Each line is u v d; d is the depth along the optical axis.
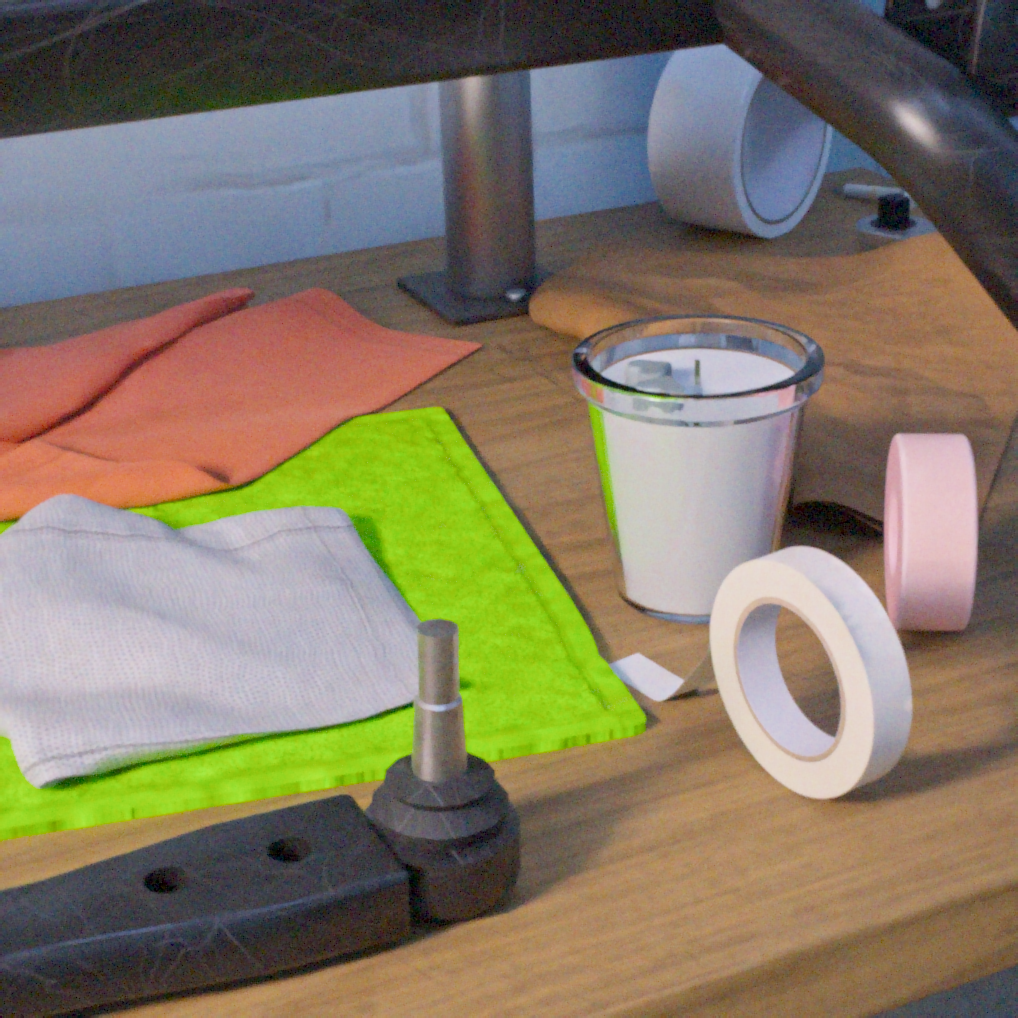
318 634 0.694
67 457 0.848
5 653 0.675
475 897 0.552
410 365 0.969
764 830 0.598
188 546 0.746
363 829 0.557
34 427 0.893
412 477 0.839
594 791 0.620
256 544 0.760
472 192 1.025
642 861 0.585
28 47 0.635
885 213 1.103
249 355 0.976
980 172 0.668
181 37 0.655
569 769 0.632
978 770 0.624
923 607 0.680
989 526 0.787
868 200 1.217
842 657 0.578
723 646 0.629
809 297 1.047
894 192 1.196
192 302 0.984
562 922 0.559
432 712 0.544
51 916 0.518
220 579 0.718
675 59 1.120
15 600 0.691
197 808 0.618
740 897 0.567
